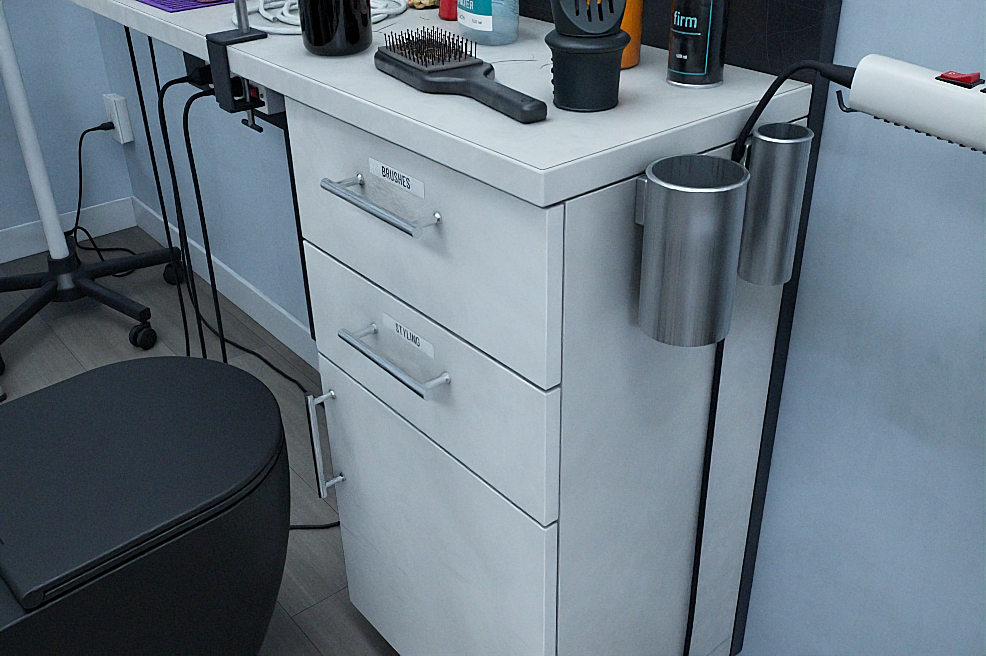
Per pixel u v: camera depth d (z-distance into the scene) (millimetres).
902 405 953
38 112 2533
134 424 1175
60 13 2476
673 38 869
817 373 1024
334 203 1003
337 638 1439
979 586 952
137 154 2624
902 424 960
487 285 826
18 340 2244
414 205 877
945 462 936
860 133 891
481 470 943
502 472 911
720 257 738
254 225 2130
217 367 1284
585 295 791
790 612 1179
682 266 740
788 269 860
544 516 878
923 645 1032
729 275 753
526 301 788
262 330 2254
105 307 2374
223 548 1085
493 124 803
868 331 956
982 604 956
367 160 918
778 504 1134
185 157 2334
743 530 1139
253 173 2039
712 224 721
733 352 971
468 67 901
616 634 1042
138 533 1003
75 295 2266
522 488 892
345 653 1414
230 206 2207
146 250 2659
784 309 1002
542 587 924
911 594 1022
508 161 733
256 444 1133
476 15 1024
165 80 2269
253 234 2152
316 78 942
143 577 1022
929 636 1022
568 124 798
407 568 1172
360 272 1008
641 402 902
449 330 909
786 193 817
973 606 965
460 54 919
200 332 1601
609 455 902
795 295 1005
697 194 709
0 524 1022
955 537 955
